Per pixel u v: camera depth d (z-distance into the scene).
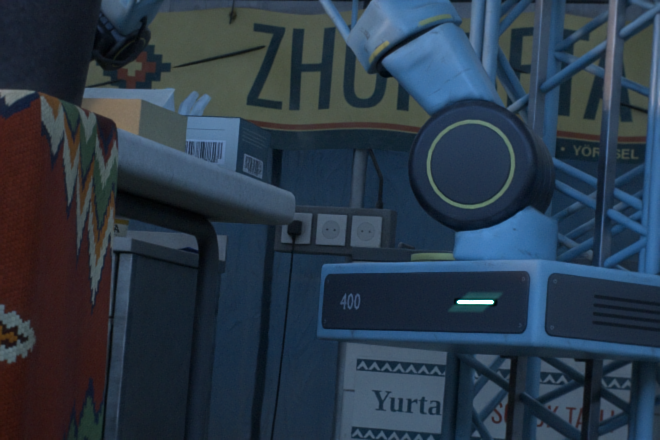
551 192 2.052
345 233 5.291
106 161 1.821
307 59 5.561
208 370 2.321
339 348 5.461
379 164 5.586
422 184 1.979
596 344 1.802
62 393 1.749
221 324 5.687
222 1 5.744
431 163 1.977
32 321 1.690
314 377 5.579
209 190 2.095
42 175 1.698
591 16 5.395
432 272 1.895
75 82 1.880
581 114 5.302
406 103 5.457
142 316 4.928
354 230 5.281
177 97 5.684
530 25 5.375
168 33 5.712
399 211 5.549
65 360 1.753
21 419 1.678
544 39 2.127
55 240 1.727
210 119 2.230
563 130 5.313
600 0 5.313
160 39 5.717
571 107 5.312
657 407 4.550
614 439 4.410
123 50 2.499
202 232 2.290
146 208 2.128
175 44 5.704
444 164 1.972
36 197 1.692
